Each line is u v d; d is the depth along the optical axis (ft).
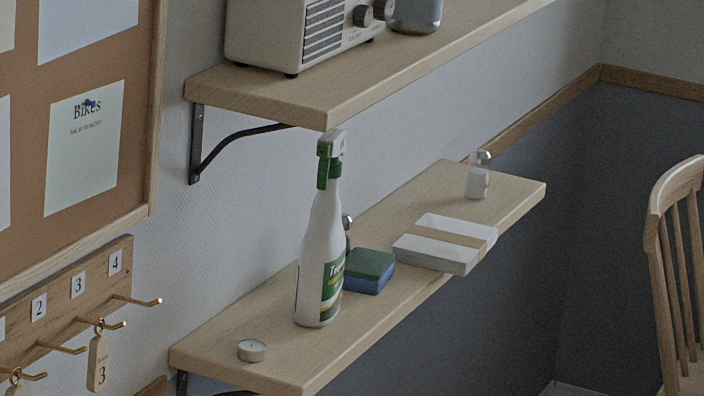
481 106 10.651
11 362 6.310
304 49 7.172
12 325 6.261
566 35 11.974
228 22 7.242
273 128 7.135
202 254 7.646
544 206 12.439
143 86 6.754
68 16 6.140
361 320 7.982
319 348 7.668
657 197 10.671
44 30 6.020
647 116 12.836
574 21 12.076
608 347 13.509
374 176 9.299
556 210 12.757
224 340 7.656
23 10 5.879
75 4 6.163
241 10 7.194
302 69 7.224
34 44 5.990
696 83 12.575
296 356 7.573
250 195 7.955
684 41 12.548
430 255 8.585
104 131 6.550
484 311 11.691
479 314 11.603
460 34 8.144
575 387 13.705
